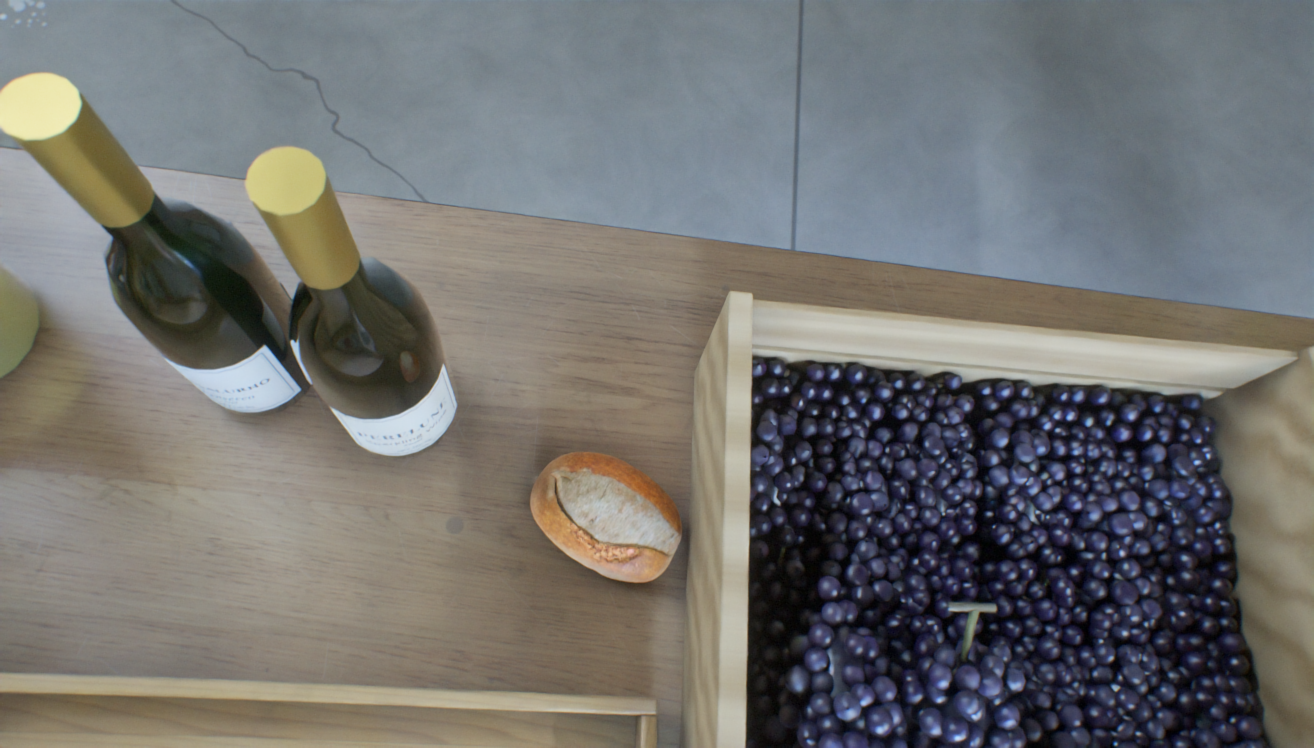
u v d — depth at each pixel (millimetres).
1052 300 769
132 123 1563
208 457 653
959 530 630
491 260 728
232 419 664
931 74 1777
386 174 1579
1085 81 1811
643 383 706
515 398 691
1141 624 616
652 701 584
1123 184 1734
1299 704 589
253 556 633
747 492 529
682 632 645
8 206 702
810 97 1728
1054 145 1749
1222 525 645
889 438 650
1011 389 667
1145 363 632
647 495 633
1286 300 1681
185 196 720
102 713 582
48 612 607
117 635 607
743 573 513
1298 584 596
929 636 599
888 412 679
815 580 640
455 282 719
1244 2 1926
